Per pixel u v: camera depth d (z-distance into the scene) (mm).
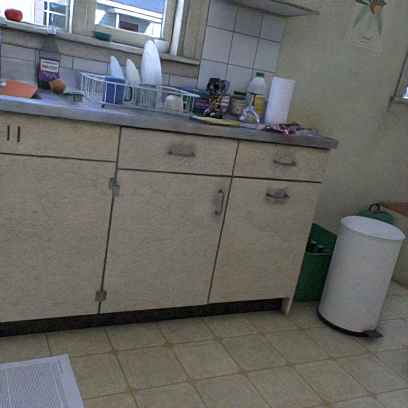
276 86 2264
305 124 2719
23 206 1584
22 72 1978
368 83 2819
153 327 2018
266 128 1983
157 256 1877
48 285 1717
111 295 1845
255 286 2162
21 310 1705
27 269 1663
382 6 2675
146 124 1652
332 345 2142
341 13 2575
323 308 2340
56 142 1560
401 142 3104
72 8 2031
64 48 2016
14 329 1792
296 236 2170
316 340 2158
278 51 2474
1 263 1616
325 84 2686
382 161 3088
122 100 1773
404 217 3002
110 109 1753
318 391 1800
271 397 1714
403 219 3008
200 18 2244
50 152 1562
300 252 2215
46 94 1795
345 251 2211
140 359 1790
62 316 1786
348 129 2872
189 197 1851
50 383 1585
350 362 2035
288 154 1992
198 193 1863
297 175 2052
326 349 2100
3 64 1940
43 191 1595
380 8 2673
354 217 2303
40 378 1600
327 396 1781
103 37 2058
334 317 2279
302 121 2703
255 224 2041
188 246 1927
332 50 2630
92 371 1679
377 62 2795
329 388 1831
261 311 2330
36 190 1584
